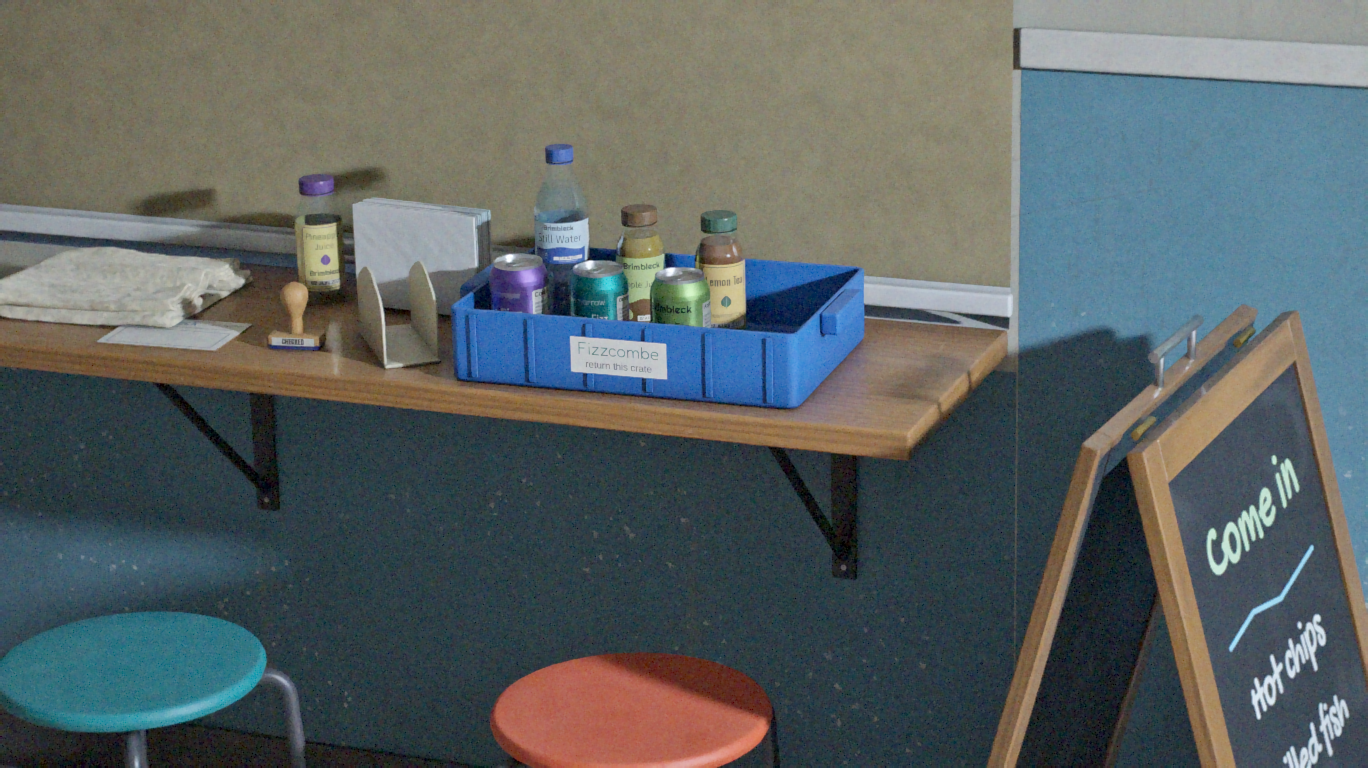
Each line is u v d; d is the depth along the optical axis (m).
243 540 4.058
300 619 4.063
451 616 3.977
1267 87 3.391
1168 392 3.115
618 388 3.381
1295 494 3.276
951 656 3.737
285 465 4.000
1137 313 3.522
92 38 3.889
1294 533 3.258
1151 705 3.661
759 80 3.582
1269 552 3.188
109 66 3.893
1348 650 3.355
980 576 3.691
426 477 3.928
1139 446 2.948
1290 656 3.201
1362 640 3.381
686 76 3.614
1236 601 3.091
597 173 3.693
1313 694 3.244
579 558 3.883
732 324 3.507
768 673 3.834
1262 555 3.170
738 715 3.315
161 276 3.779
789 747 3.855
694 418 3.330
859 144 3.562
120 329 3.656
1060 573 3.000
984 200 3.527
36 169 3.978
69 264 3.827
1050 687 3.168
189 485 4.063
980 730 3.752
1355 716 3.346
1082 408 3.580
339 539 4.004
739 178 3.628
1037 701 3.138
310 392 3.495
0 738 4.289
